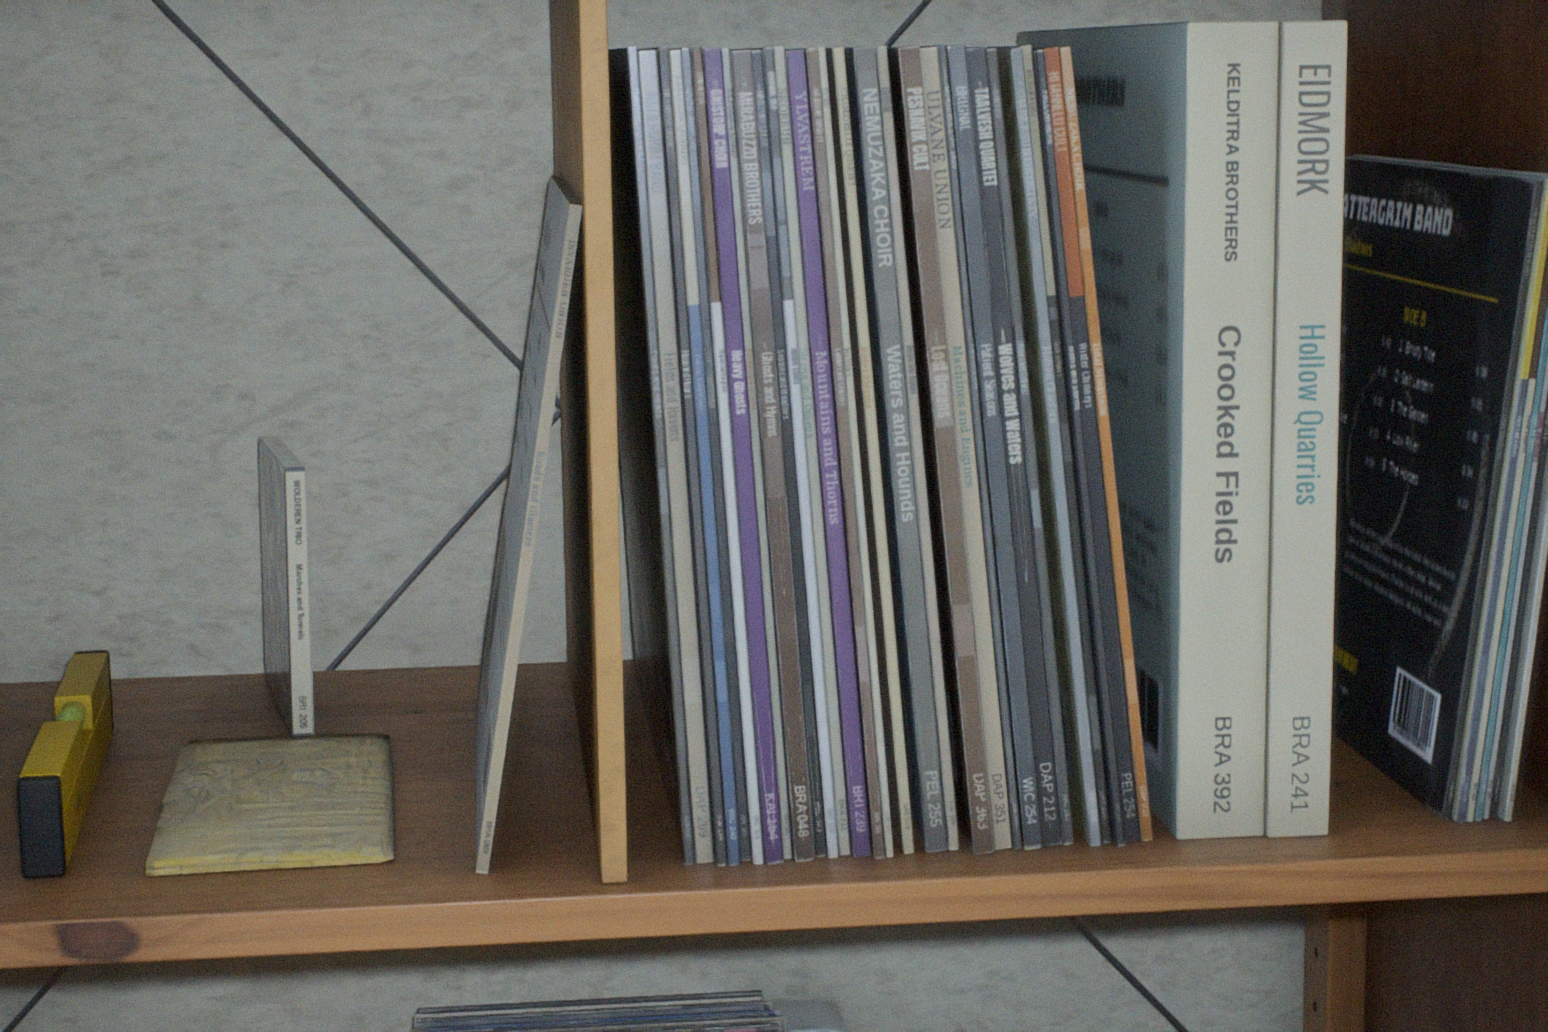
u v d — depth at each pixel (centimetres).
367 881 100.6
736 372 98.7
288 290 135.7
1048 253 99.9
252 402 136.4
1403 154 123.9
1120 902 101.0
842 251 101.2
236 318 135.6
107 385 135.5
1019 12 137.5
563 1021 135.7
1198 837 104.5
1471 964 125.5
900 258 99.4
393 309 136.5
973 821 102.7
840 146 98.4
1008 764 103.0
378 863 102.9
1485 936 123.6
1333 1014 141.2
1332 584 103.1
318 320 136.1
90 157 133.5
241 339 135.8
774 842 101.9
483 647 140.0
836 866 101.7
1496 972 122.3
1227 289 100.9
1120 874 100.8
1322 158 100.2
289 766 115.3
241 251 135.1
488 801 100.8
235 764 115.7
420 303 136.6
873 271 99.3
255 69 133.6
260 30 133.3
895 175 98.8
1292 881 101.7
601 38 94.4
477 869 101.2
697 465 99.2
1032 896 100.6
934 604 101.8
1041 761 103.3
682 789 101.6
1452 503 108.5
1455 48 116.9
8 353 134.6
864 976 145.5
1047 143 98.7
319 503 137.7
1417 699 110.5
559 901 98.5
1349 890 102.0
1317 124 99.9
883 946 145.3
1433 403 111.5
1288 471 102.1
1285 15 139.1
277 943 97.6
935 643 102.1
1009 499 101.4
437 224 136.0
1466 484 107.1
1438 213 112.7
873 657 101.4
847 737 101.9
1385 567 115.5
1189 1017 148.1
